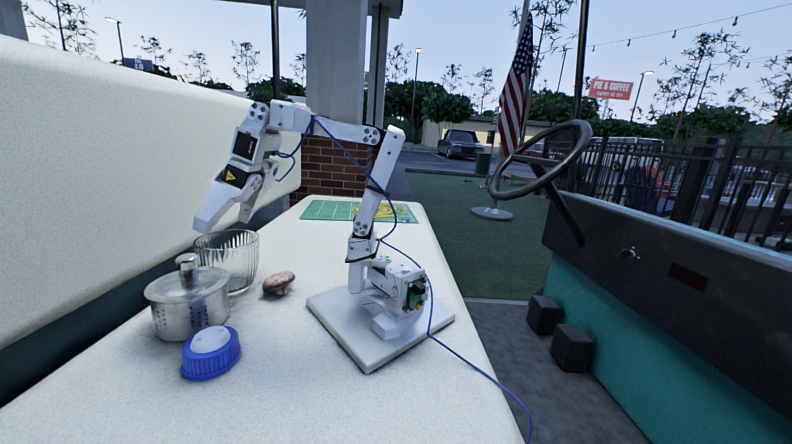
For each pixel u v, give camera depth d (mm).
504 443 241
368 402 267
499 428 253
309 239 654
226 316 359
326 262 546
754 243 2565
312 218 803
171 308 306
